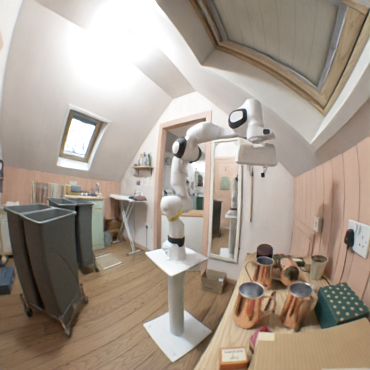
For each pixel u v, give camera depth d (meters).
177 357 0.540
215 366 0.152
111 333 0.597
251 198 1.541
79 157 2.005
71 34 0.693
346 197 0.329
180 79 1.855
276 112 0.676
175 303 0.783
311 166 0.742
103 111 1.672
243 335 0.235
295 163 0.993
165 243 0.895
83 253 1.212
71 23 0.602
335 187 0.429
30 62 0.469
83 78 1.165
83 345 0.351
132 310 0.941
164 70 1.665
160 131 2.404
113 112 1.799
